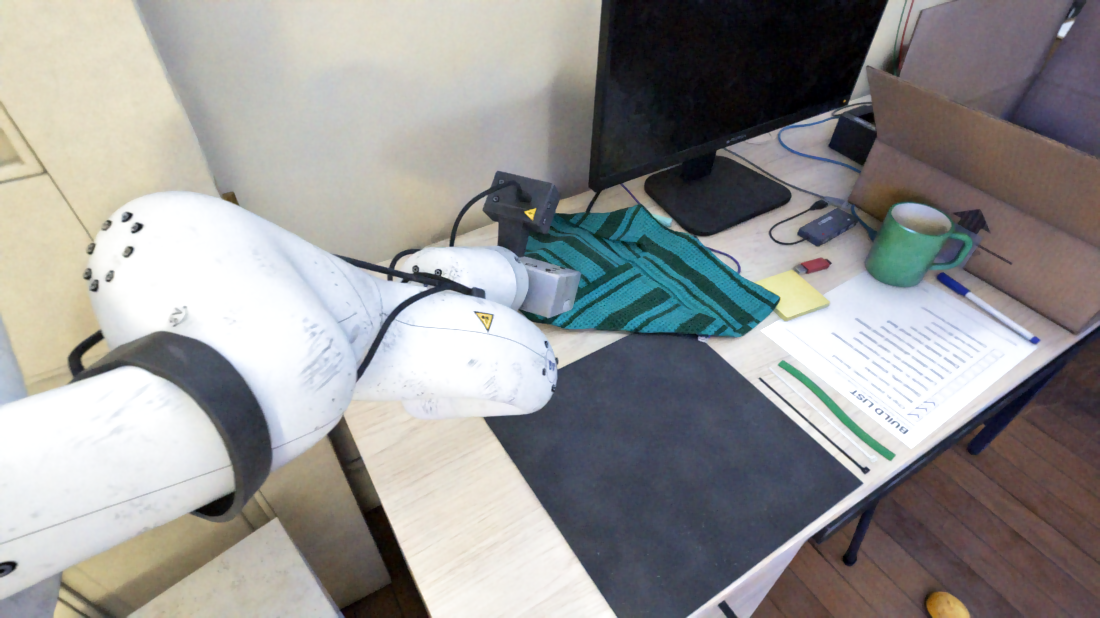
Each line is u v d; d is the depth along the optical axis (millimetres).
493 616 520
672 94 785
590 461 629
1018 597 1234
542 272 596
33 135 469
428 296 396
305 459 868
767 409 678
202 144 726
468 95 875
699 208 954
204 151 732
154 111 499
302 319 235
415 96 832
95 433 184
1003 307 804
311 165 814
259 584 675
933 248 780
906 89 736
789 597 1234
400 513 590
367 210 904
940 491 1409
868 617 1206
